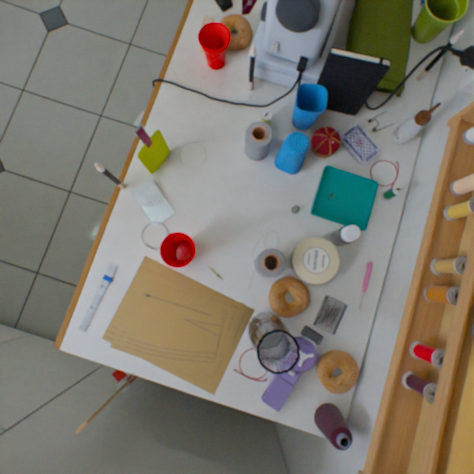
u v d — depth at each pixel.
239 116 0.750
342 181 0.733
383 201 0.734
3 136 1.510
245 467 0.872
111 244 0.705
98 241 0.705
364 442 0.589
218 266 0.705
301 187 0.733
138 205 0.717
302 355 0.644
